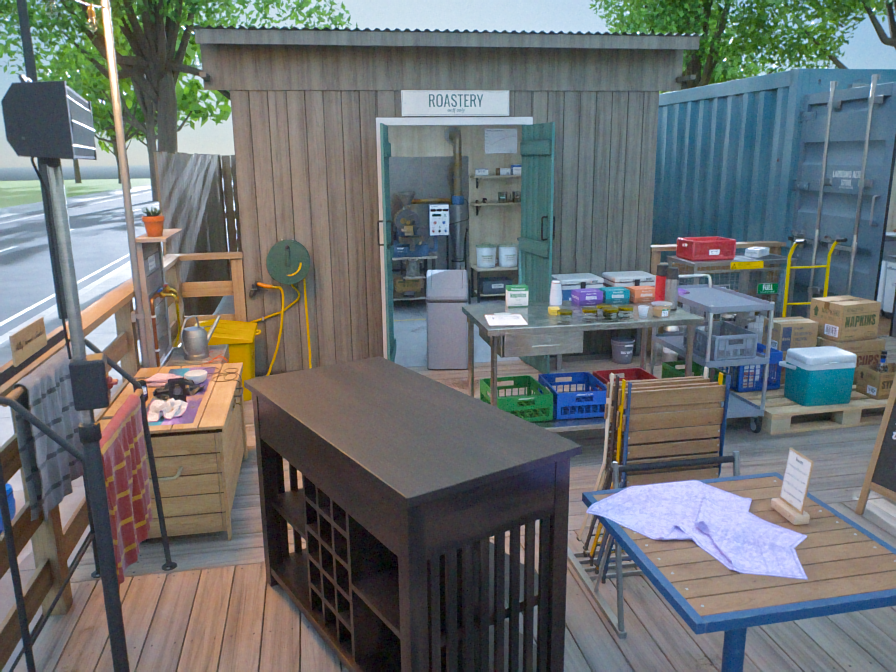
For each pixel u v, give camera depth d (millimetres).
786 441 4677
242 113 5747
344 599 2610
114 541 2531
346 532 2443
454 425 2467
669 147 8901
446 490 2013
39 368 2559
